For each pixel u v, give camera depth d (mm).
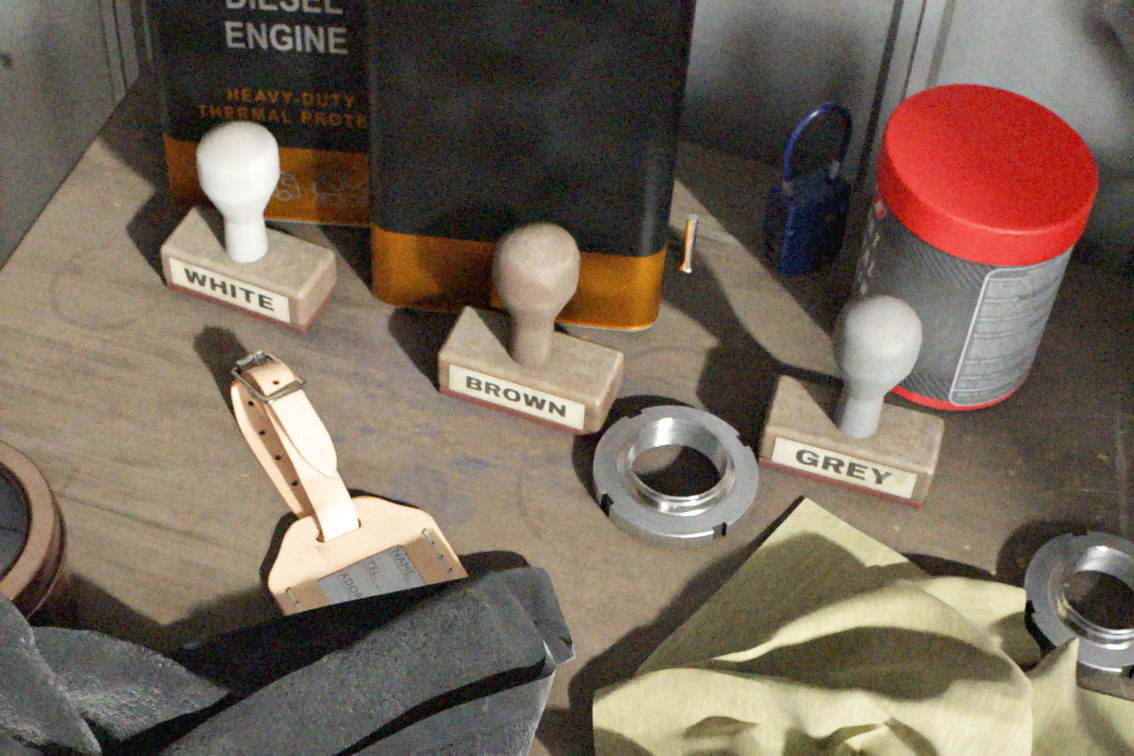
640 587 638
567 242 615
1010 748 558
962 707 560
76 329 690
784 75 748
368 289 703
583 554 644
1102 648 623
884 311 599
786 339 697
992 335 644
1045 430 680
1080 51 684
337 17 628
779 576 640
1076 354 700
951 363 657
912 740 583
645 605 635
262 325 693
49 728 547
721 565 644
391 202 652
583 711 613
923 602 602
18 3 853
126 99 756
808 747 599
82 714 587
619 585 638
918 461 641
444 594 603
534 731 588
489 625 598
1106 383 693
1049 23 678
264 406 646
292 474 656
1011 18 683
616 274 670
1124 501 665
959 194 605
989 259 610
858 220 731
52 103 906
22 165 953
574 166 628
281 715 575
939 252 617
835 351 614
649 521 643
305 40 639
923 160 613
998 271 616
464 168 634
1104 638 621
